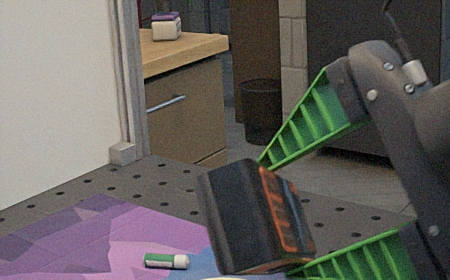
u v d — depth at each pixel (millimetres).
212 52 1607
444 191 374
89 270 765
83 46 1000
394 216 847
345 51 3053
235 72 3856
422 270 396
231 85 4718
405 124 383
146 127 1085
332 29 3059
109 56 1042
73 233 854
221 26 5763
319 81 430
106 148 1067
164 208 910
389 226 823
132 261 780
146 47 1569
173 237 830
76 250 811
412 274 420
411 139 382
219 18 5745
